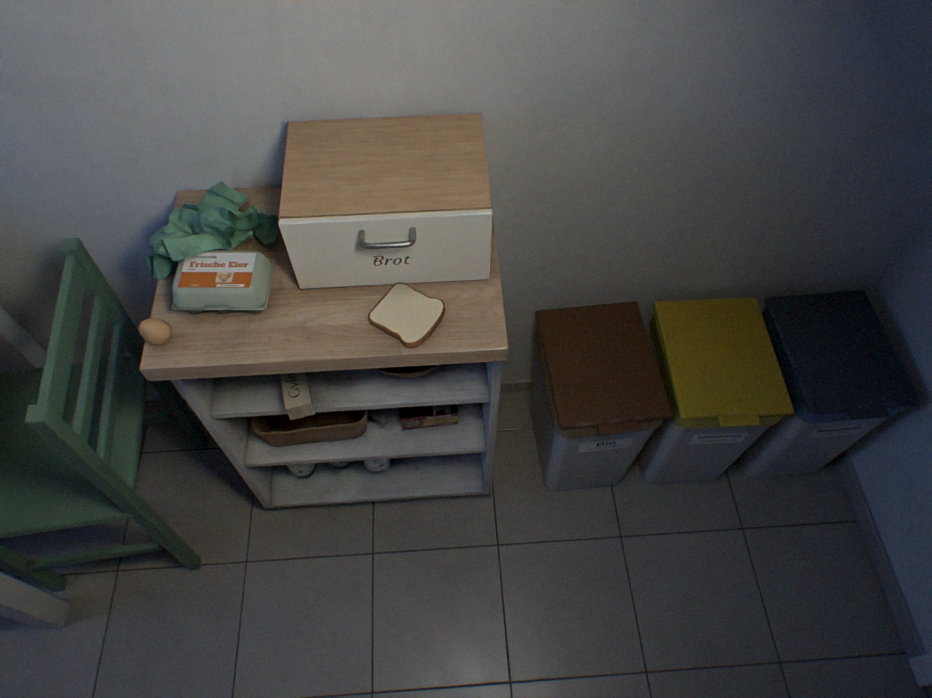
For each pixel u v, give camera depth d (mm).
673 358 1611
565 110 1231
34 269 1493
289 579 1797
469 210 1069
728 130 1295
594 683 1669
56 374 1146
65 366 1182
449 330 1154
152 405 2007
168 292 1194
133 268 1513
